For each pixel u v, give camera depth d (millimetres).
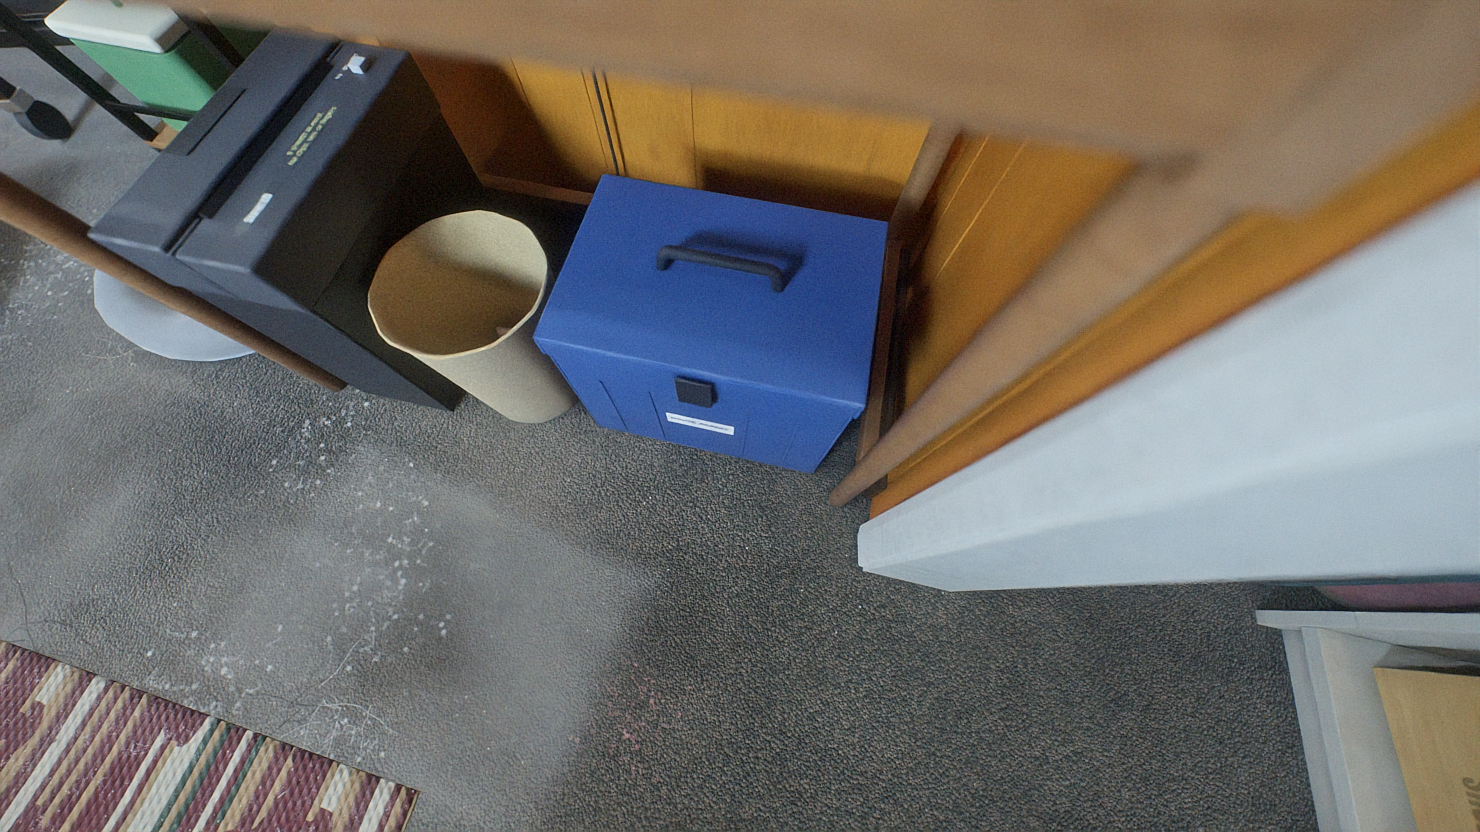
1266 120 123
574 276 527
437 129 618
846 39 128
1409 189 152
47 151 1000
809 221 552
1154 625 645
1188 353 206
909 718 607
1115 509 243
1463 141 141
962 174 607
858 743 598
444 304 659
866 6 120
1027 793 577
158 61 702
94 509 717
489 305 720
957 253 563
